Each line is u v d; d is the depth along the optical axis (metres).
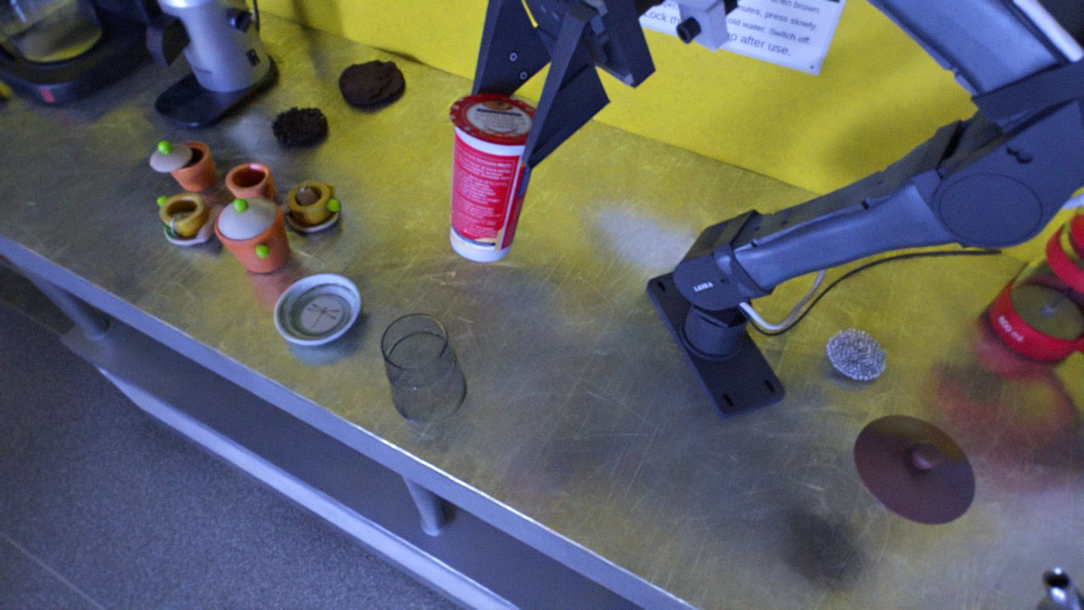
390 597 1.425
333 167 0.912
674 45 0.815
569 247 0.821
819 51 0.733
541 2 0.426
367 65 1.024
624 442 0.668
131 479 1.589
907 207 0.453
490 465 0.655
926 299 0.767
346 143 0.940
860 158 0.805
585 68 0.419
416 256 0.815
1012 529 0.612
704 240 0.642
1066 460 0.650
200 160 0.891
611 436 0.672
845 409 0.686
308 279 0.768
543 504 0.632
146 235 0.842
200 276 0.802
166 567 1.468
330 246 0.827
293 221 0.839
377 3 1.005
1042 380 0.703
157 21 0.888
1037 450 0.657
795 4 0.708
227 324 0.760
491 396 0.700
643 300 0.771
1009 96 0.365
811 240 0.527
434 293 0.782
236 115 0.980
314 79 1.030
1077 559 0.596
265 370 0.723
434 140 0.942
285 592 1.434
